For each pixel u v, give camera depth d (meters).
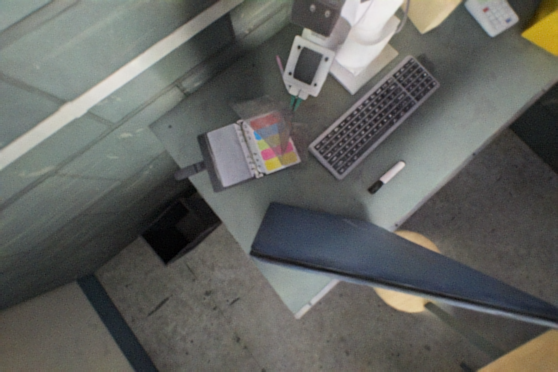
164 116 0.482
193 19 0.344
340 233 0.245
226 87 0.493
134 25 0.295
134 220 0.905
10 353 0.699
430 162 0.468
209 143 0.468
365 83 0.497
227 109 0.485
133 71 0.346
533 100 0.491
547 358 0.389
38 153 0.355
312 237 0.196
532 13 0.528
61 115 0.325
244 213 0.449
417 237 0.684
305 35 0.242
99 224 0.715
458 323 0.545
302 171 0.464
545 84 0.499
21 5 0.212
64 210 0.526
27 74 0.260
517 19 0.511
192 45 0.386
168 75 0.405
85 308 0.976
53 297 0.903
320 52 0.242
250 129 0.465
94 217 0.654
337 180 0.461
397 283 0.137
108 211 0.684
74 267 0.879
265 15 0.448
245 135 0.466
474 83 0.498
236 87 0.493
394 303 0.654
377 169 0.465
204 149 0.466
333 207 0.452
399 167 0.449
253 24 0.446
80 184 0.488
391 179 0.462
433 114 0.486
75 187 0.485
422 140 0.476
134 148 0.514
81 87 0.315
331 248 0.172
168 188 0.870
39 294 0.861
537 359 0.394
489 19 0.507
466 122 0.483
